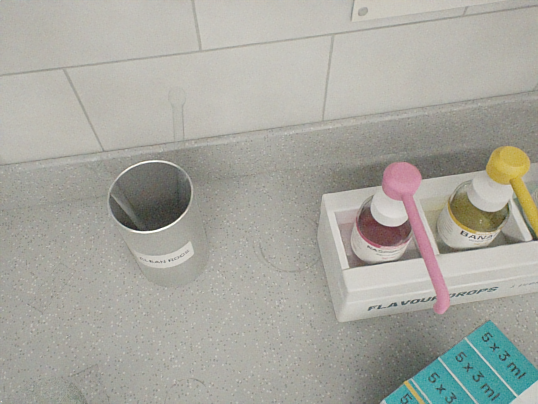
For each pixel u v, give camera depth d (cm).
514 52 43.1
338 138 48.1
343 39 38.8
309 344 42.1
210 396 40.1
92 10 33.3
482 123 49.8
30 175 45.5
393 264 37.5
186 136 45.4
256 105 43.4
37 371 41.5
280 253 46.4
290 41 38.1
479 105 47.4
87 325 43.3
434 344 41.9
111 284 45.2
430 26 39.1
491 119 49.5
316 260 46.0
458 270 37.2
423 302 41.3
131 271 45.8
